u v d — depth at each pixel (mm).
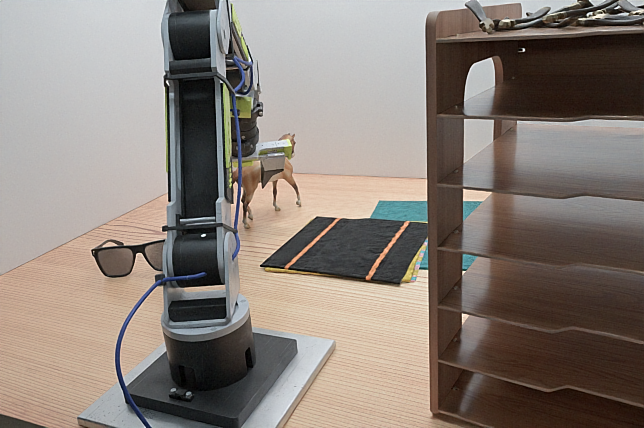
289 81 1360
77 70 1086
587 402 537
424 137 1279
